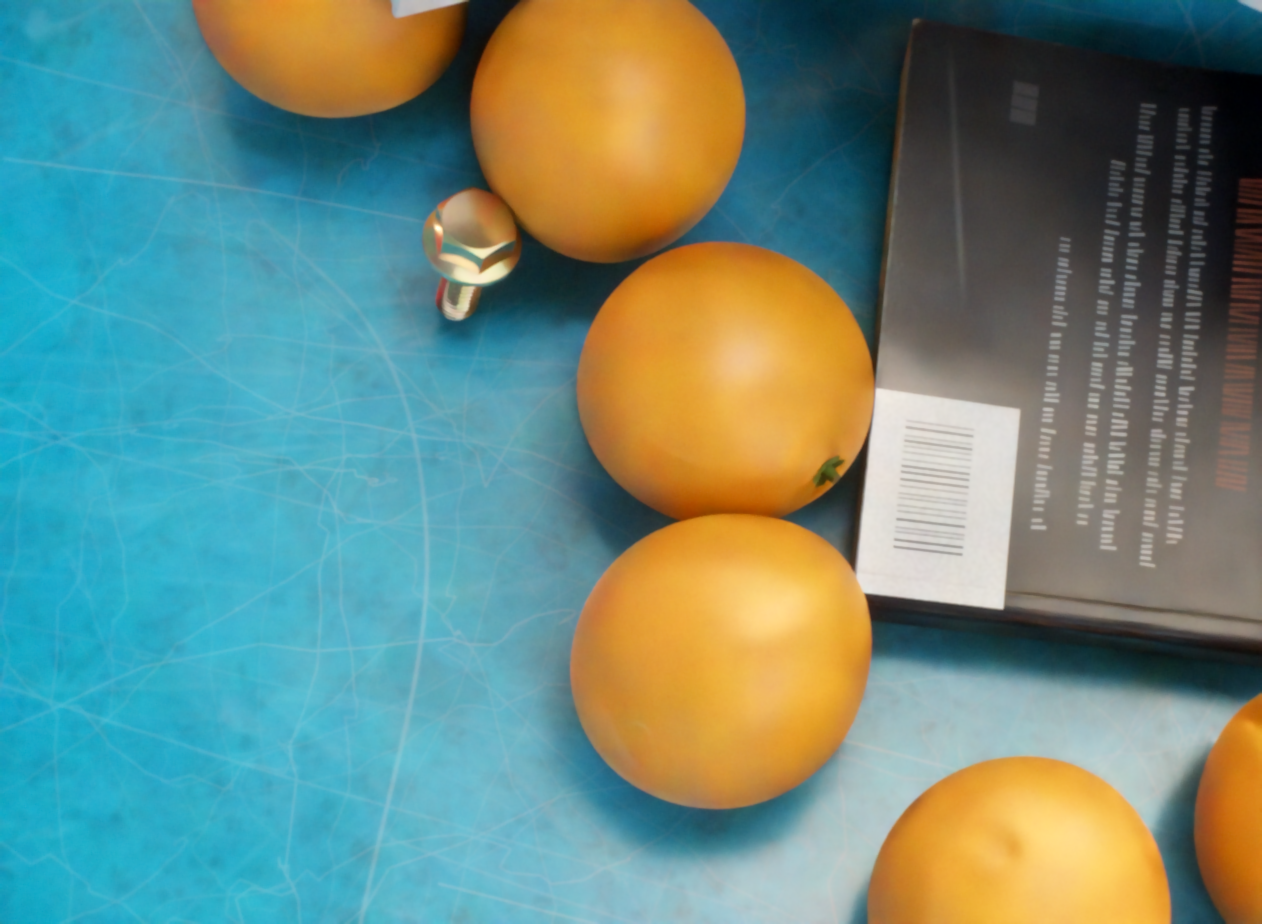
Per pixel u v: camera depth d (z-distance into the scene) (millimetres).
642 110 508
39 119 561
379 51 525
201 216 555
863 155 561
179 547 534
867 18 570
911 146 535
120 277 551
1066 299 529
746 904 514
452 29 534
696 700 479
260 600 531
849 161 560
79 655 527
